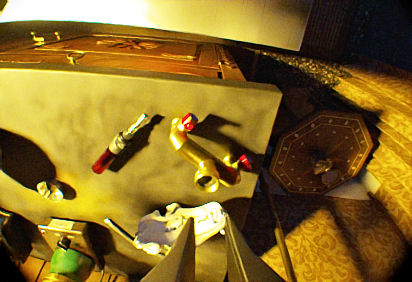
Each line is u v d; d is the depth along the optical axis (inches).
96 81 10.60
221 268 19.74
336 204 34.45
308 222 30.49
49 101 11.09
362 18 39.73
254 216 30.89
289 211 32.37
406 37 40.88
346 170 31.03
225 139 12.38
